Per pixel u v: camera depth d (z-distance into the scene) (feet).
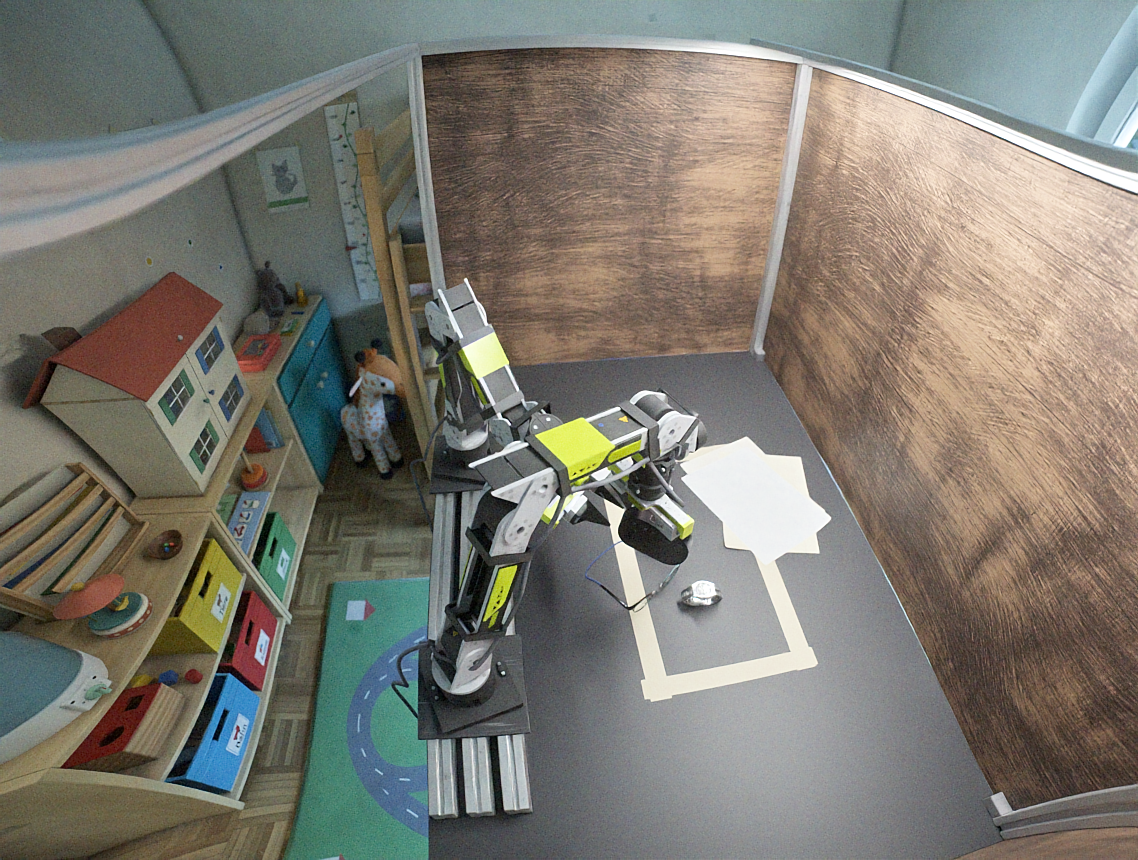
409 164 5.571
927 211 2.907
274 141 6.314
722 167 4.411
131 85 4.871
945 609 3.002
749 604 3.480
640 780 2.581
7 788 2.906
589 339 5.282
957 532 2.907
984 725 2.564
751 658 3.182
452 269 4.534
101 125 4.526
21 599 3.366
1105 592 1.873
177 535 4.255
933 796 2.459
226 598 4.699
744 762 2.673
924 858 2.226
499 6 5.891
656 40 3.550
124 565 3.980
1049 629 2.169
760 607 3.464
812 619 3.400
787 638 3.291
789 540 3.890
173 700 3.884
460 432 3.702
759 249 4.991
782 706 2.938
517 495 2.067
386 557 6.918
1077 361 2.000
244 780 4.374
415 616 6.282
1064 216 1.955
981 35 5.262
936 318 2.977
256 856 4.075
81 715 3.142
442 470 3.944
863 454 3.915
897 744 2.717
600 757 2.671
